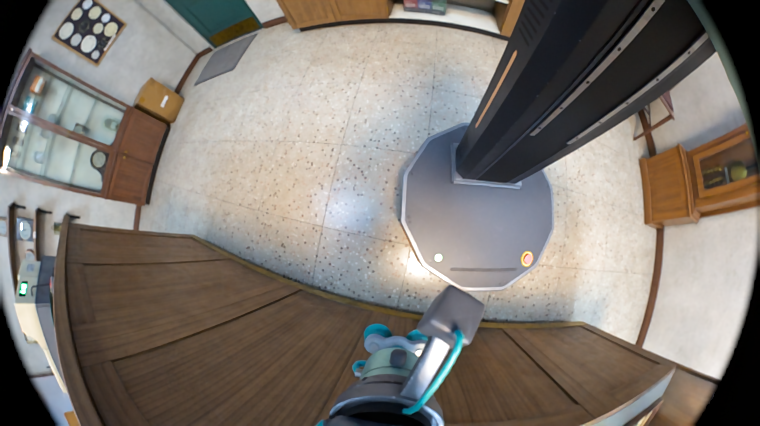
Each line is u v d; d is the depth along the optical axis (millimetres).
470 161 455
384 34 1030
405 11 944
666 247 388
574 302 638
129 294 210
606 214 658
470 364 373
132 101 894
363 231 866
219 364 212
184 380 137
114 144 719
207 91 1283
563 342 407
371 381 92
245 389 188
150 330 174
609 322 543
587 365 241
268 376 239
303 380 260
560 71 122
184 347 200
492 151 354
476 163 436
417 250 575
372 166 901
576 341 389
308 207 921
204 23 1051
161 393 89
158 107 1090
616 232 625
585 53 85
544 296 685
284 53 1149
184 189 1129
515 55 170
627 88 82
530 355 370
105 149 634
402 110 921
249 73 1185
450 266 552
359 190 894
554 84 143
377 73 979
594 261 644
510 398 224
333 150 944
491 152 359
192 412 96
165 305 270
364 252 853
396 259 828
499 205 553
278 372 260
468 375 327
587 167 717
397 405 72
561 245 704
